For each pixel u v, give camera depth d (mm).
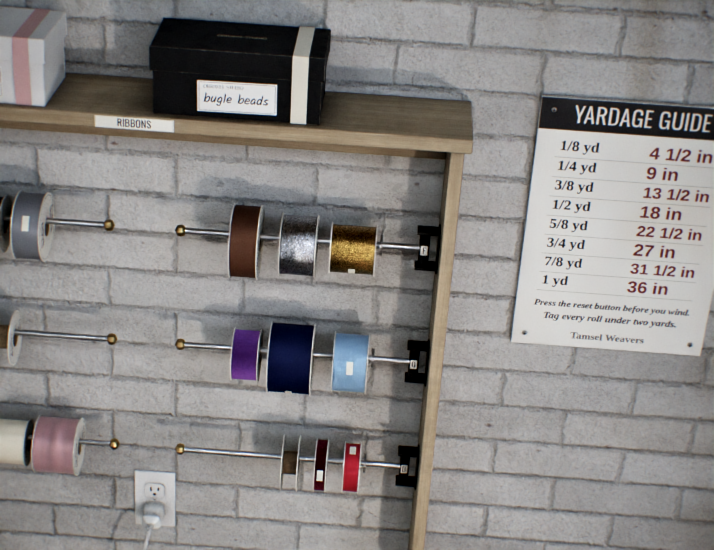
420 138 2070
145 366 2453
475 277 2341
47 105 2093
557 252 2298
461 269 2335
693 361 2393
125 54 2193
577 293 2331
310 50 2056
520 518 2561
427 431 2316
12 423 2432
